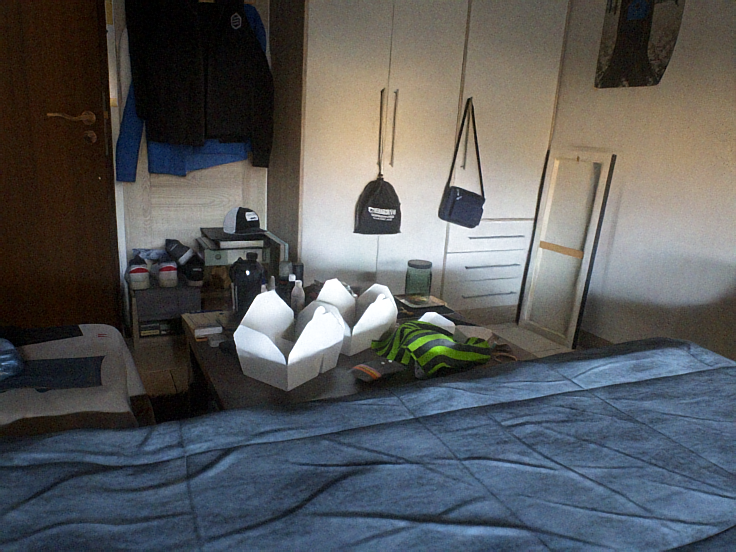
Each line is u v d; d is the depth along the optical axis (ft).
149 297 8.341
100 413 3.708
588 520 2.437
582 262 9.447
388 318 5.351
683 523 2.446
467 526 2.346
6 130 6.985
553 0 9.442
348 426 3.103
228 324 5.420
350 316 5.723
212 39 8.017
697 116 7.761
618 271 9.089
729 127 7.382
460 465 2.798
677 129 8.036
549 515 2.454
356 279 9.159
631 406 3.555
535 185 10.303
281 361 4.189
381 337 5.371
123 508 2.327
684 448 3.085
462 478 2.691
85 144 7.041
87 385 3.875
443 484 2.634
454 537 2.285
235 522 2.300
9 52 6.754
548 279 10.249
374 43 8.267
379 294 5.617
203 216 9.501
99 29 6.733
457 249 9.899
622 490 2.666
